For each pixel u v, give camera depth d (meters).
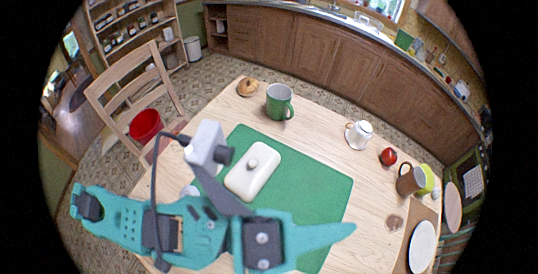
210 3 1.416
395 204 0.360
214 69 1.958
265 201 0.368
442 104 0.884
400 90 1.175
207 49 2.338
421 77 0.920
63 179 0.704
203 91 1.691
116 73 0.439
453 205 0.437
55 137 1.064
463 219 0.527
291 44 1.514
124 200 0.097
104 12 0.594
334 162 0.441
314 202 0.370
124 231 0.083
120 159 1.138
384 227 0.323
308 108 0.557
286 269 0.076
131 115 0.597
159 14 1.270
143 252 0.081
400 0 0.814
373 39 1.010
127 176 1.058
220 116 0.514
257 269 0.075
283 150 0.451
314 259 0.288
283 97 0.513
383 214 0.346
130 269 0.608
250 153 0.378
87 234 0.609
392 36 1.082
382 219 0.338
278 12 1.276
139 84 0.570
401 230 0.309
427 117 1.112
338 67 1.446
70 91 1.975
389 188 0.392
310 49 1.454
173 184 0.374
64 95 1.914
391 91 1.253
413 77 0.985
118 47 0.901
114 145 1.214
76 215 0.072
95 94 0.376
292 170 0.418
